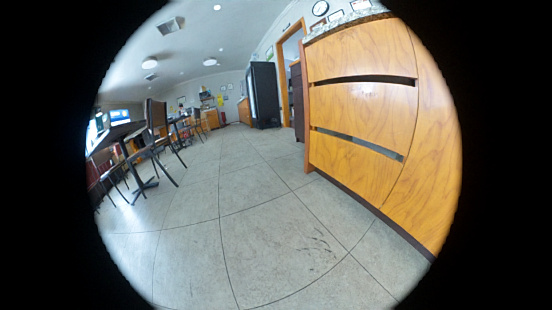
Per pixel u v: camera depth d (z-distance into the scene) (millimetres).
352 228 346
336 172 507
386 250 184
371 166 315
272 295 172
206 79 3357
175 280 136
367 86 230
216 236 385
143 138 1670
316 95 472
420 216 104
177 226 393
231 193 657
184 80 2795
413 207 141
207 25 744
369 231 299
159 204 518
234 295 162
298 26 866
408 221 149
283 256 308
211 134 3055
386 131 227
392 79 171
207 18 562
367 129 296
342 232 346
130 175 1069
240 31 1263
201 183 773
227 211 525
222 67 3041
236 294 167
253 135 2020
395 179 220
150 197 571
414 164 146
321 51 311
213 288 170
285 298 159
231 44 1717
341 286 153
